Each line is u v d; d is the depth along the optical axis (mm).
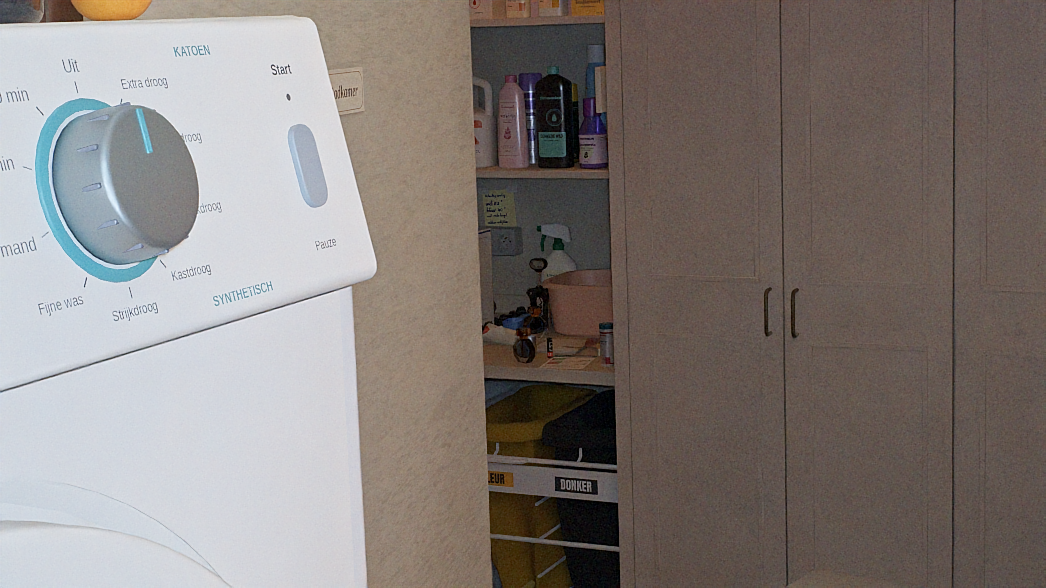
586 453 4137
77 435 609
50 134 599
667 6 3741
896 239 3610
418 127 1986
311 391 748
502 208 4763
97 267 607
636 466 3943
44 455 594
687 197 3790
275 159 720
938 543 3674
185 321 647
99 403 619
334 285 744
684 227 3804
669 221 3816
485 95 4517
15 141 585
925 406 3636
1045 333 3512
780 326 3746
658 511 3935
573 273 4591
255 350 708
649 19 3763
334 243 747
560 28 4609
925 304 3606
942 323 3597
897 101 3564
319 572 759
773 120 3681
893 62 3555
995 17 3456
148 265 631
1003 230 3515
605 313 4346
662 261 3838
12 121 586
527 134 4464
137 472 641
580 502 4173
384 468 1891
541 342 4287
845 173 3634
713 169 3755
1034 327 3519
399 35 1923
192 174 628
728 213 3756
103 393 621
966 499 3634
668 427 3895
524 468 4160
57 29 617
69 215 594
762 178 3711
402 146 1936
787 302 3731
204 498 679
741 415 3816
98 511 628
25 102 593
